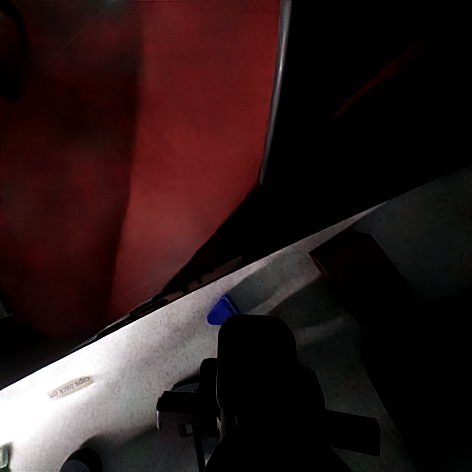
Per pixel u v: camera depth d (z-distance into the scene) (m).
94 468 0.317
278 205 0.876
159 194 1.096
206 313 0.282
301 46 0.185
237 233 1.024
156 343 0.301
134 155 1.108
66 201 1.212
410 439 0.213
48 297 1.283
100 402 0.325
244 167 0.993
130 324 0.307
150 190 1.105
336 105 0.313
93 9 1.089
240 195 1.007
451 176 0.218
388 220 0.230
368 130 0.479
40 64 1.171
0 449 0.356
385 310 0.190
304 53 0.189
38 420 0.348
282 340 0.121
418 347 0.206
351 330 0.246
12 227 1.293
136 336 0.307
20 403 0.352
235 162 1.001
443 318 0.203
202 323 0.284
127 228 1.150
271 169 0.325
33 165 1.233
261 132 0.966
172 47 1.024
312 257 0.233
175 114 1.045
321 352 0.254
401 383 0.211
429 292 0.228
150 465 0.313
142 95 1.073
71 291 1.250
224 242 1.042
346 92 0.304
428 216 0.223
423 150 0.462
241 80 0.970
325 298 0.249
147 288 1.152
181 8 1.004
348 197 0.494
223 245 1.044
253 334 0.124
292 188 0.519
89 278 1.221
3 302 1.342
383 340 0.213
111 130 1.123
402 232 0.228
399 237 0.229
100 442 0.328
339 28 0.184
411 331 0.206
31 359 1.332
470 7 0.809
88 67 1.119
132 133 1.100
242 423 0.089
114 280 1.190
